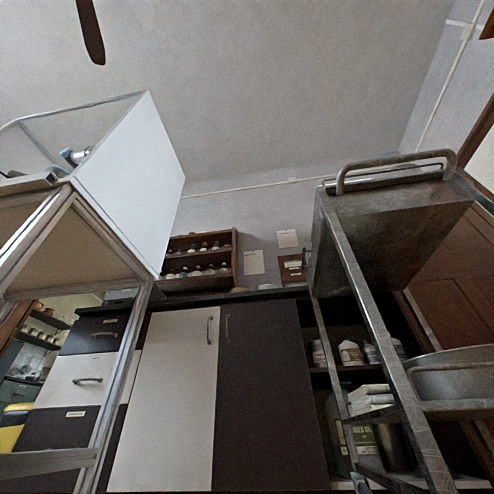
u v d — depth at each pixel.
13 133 1.401
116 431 0.920
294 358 0.992
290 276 1.779
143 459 0.850
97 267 1.069
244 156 2.797
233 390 0.950
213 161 2.836
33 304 2.343
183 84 2.211
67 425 0.962
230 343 1.077
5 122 2.429
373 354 1.036
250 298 1.224
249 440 0.838
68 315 4.080
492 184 3.218
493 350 0.384
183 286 1.829
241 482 0.770
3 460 0.471
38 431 0.964
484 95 1.686
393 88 2.284
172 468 0.821
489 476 0.708
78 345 1.193
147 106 1.293
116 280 1.141
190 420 0.906
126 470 0.837
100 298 4.882
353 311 1.391
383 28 1.942
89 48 1.686
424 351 0.950
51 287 1.186
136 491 0.797
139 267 1.051
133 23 1.878
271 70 2.145
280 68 2.135
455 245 1.676
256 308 1.172
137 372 1.058
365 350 1.063
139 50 2.010
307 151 2.769
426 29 1.954
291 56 2.070
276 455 0.800
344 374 1.018
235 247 2.011
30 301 2.320
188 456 0.835
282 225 2.269
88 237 0.910
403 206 0.628
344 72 2.172
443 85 2.029
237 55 2.054
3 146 1.337
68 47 1.982
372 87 2.273
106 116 2.411
